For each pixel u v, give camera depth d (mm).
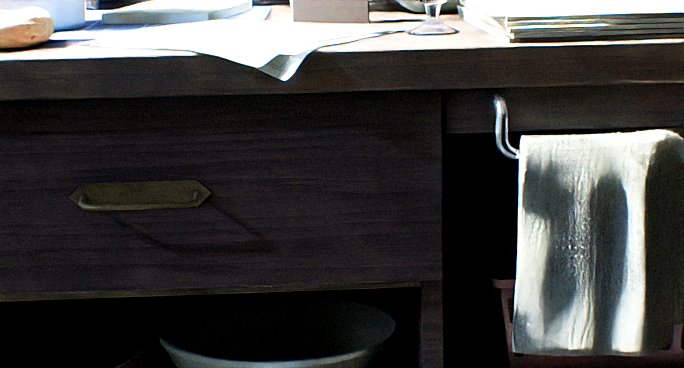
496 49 1261
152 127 1276
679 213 1299
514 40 1267
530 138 1250
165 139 1279
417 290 1373
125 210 1287
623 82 1273
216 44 1263
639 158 1243
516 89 1293
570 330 1260
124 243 1292
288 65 1233
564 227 1250
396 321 1490
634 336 1248
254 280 1305
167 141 1279
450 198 1835
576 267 1254
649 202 1241
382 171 1295
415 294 1392
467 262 1851
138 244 1293
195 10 1494
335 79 1256
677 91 1302
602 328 1257
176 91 1250
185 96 1274
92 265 1294
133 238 1292
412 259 1311
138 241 1293
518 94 1294
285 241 1301
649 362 1517
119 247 1293
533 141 1247
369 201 1299
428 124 1291
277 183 1291
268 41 1279
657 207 1254
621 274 1254
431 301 1340
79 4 1421
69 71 1241
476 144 1825
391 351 1583
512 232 1673
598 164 1245
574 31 1269
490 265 1523
